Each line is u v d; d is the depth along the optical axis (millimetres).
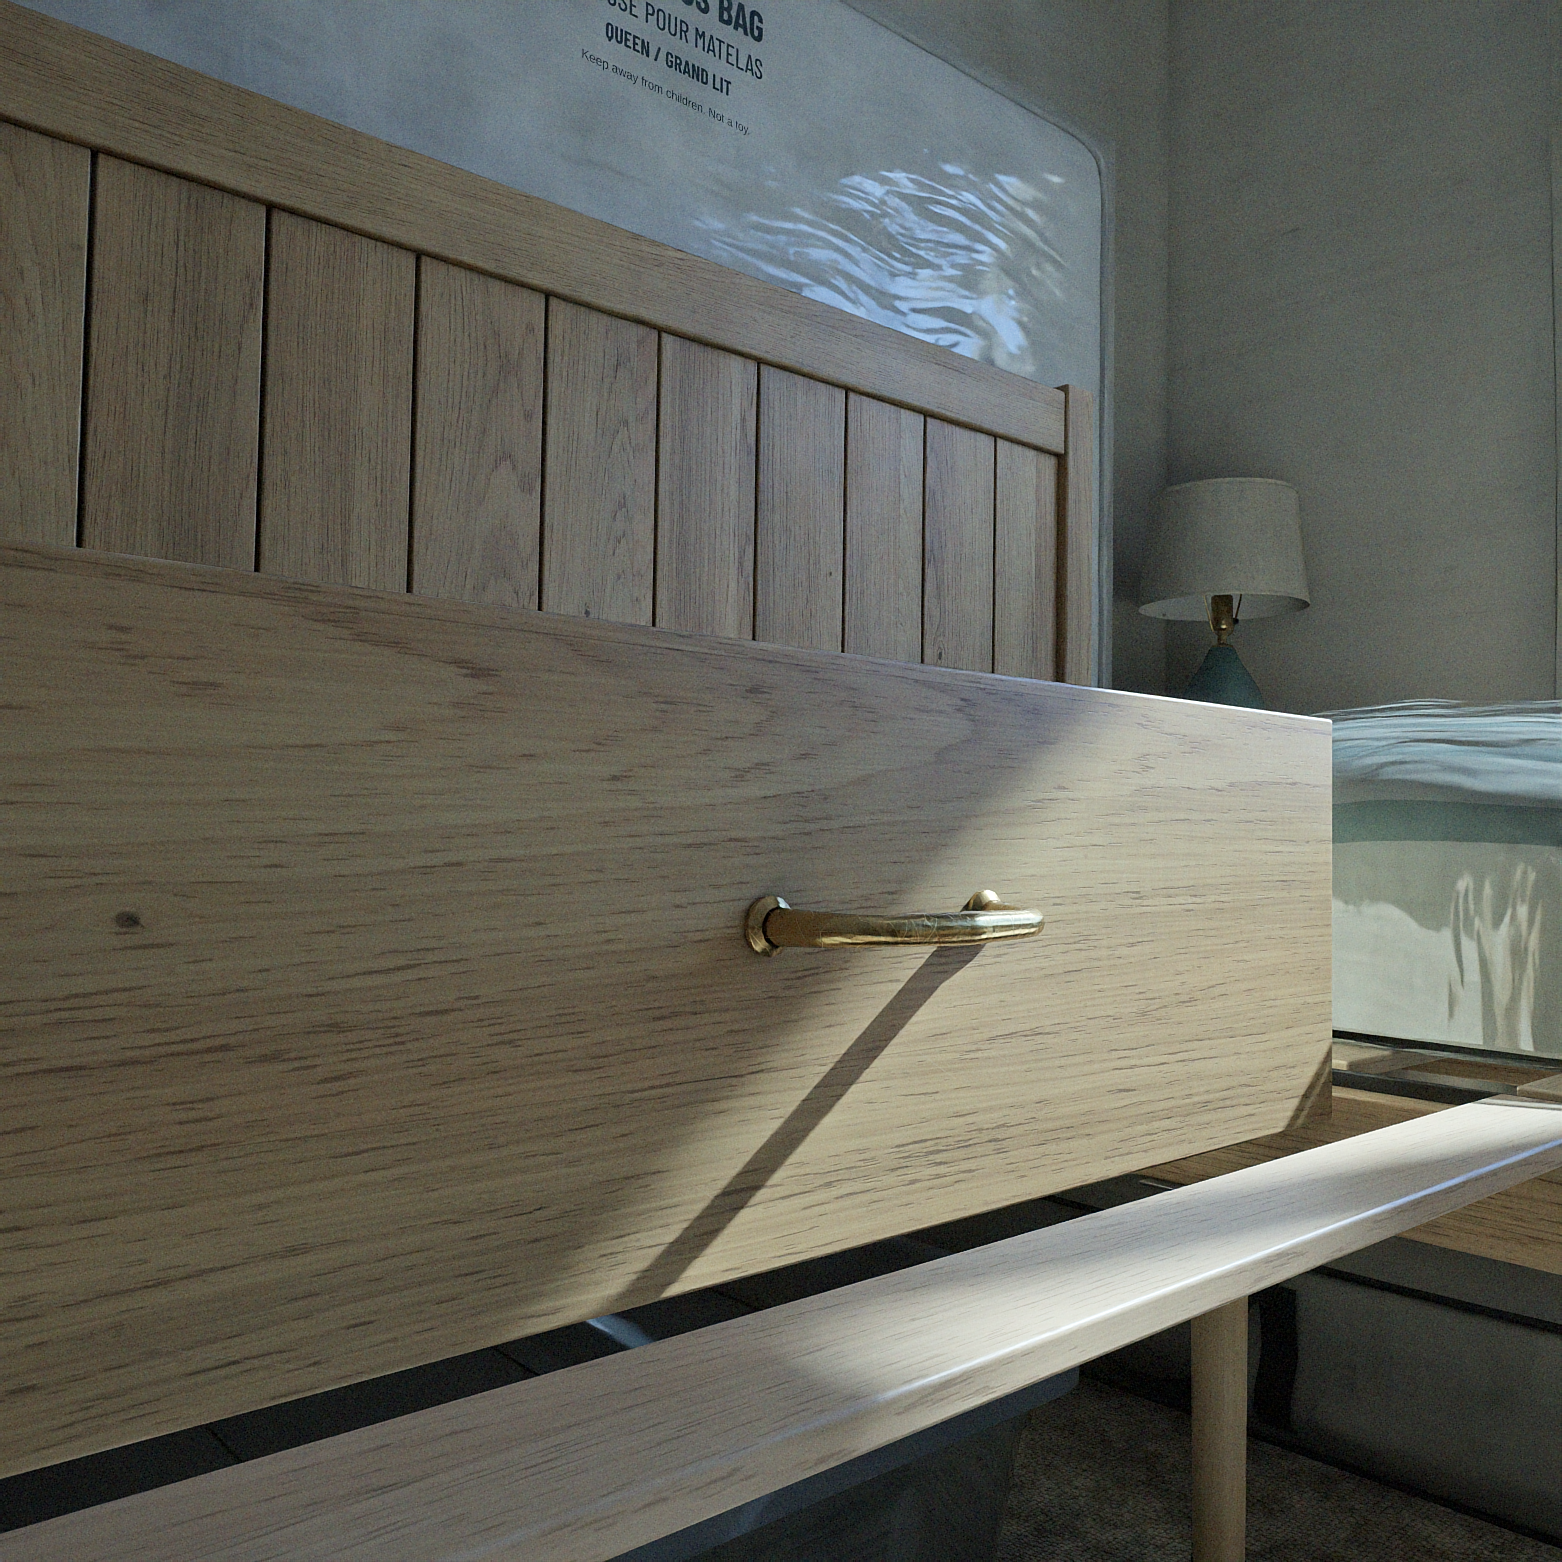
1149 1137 600
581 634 407
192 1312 329
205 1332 331
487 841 385
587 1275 404
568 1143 401
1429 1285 975
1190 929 625
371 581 1188
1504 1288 973
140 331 1065
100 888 317
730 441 1464
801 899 464
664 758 427
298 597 350
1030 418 1795
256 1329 339
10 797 305
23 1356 305
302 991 349
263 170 1122
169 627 329
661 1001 424
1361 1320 960
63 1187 311
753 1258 447
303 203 1144
